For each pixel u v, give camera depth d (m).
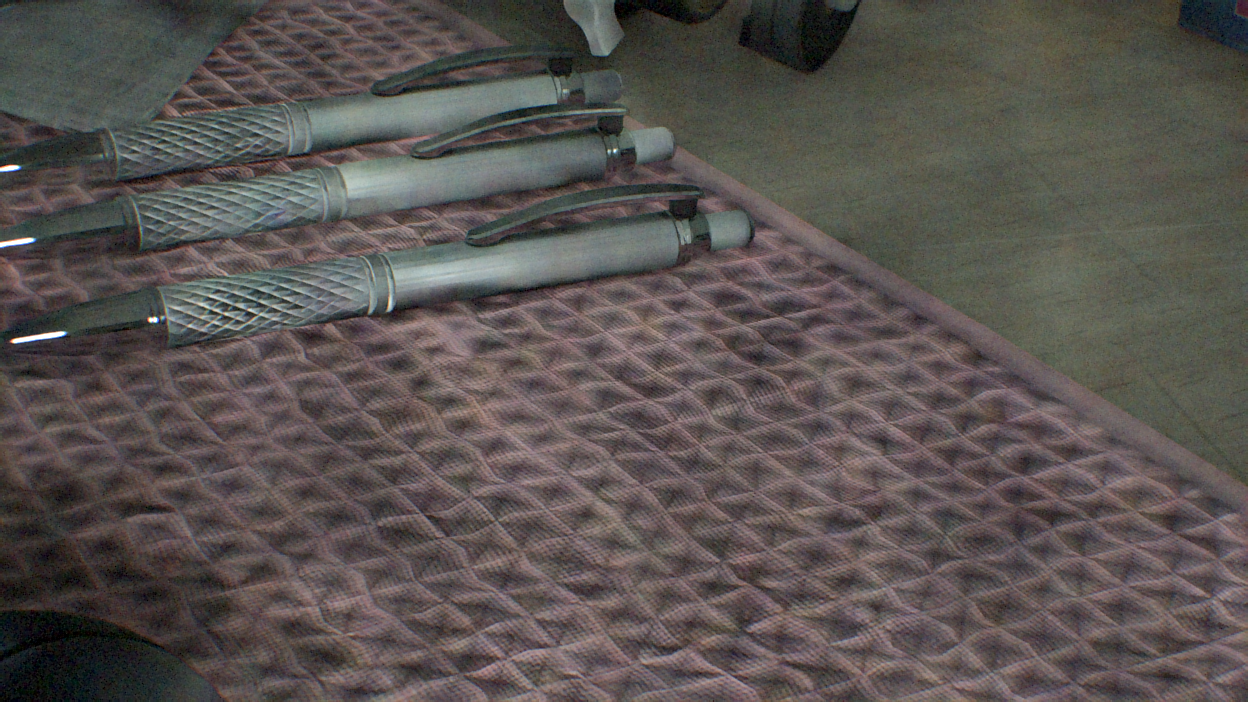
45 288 0.408
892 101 0.524
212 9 0.541
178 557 0.331
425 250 0.404
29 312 0.399
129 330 0.380
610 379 0.387
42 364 0.382
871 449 0.370
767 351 0.400
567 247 0.413
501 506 0.348
